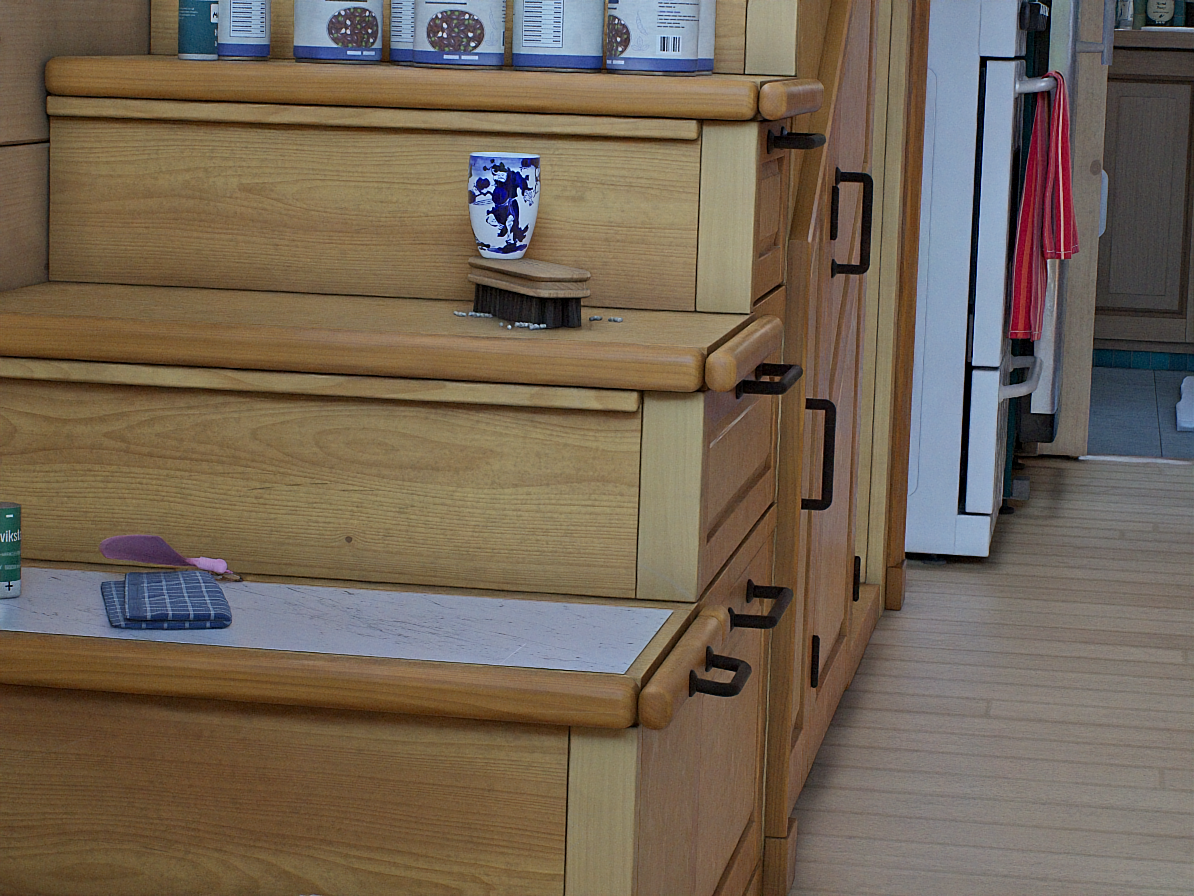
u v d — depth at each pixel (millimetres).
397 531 2199
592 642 2012
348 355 2165
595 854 1932
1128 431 6086
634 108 2366
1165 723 3492
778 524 2677
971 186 4390
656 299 2405
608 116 2382
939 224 4405
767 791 2712
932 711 3517
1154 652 3899
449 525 2191
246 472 2213
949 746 3346
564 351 2138
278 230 2453
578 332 2215
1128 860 2900
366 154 2431
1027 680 3704
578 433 2165
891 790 3143
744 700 2536
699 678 1974
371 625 2045
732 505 2412
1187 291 7185
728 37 2626
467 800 1944
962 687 3653
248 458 2212
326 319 2251
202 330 2184
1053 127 4440
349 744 1954
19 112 2412
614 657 1967
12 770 1998
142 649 1954
